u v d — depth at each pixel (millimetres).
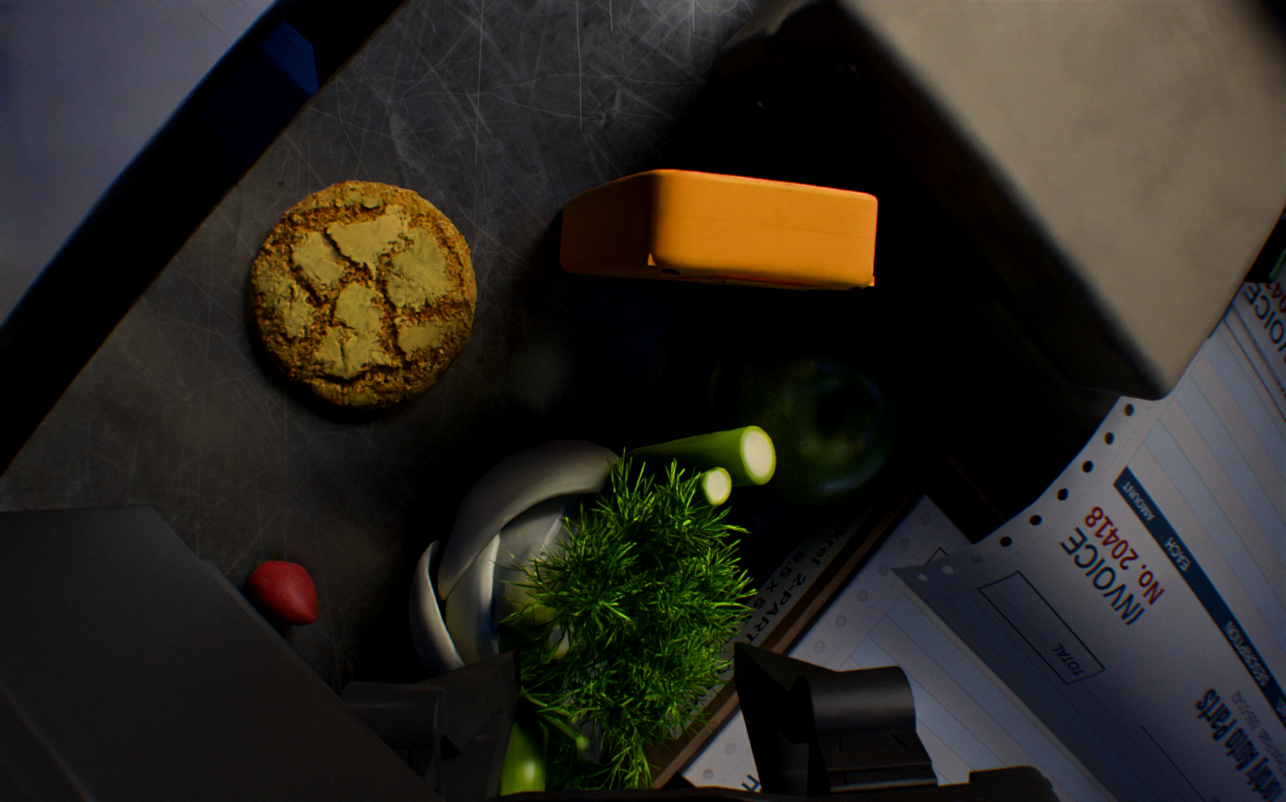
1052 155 281
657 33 404
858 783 178
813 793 194
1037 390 370
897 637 415
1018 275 310
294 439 391
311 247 372
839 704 195
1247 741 392
